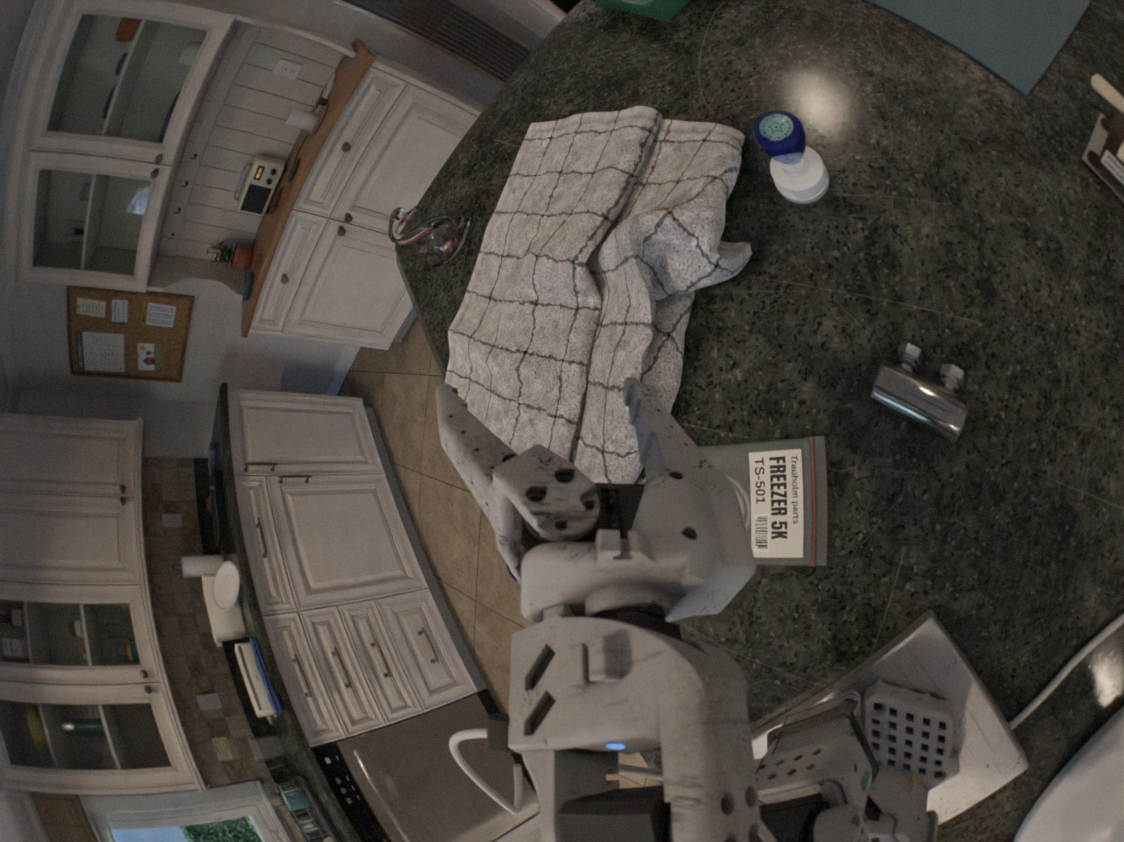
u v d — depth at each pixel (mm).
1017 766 93
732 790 65
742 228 252
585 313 310
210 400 2157
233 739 1168
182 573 1490
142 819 557
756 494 234
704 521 121
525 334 340
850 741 115
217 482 1487
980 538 158
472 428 155
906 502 188
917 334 187
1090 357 113
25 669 415
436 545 1966
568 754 97
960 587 161
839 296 215
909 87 169
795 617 222
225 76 943
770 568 235
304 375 2490
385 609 1623
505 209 381
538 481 121
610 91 319
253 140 1257
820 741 125
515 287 339
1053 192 116
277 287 1496
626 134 282
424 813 1088
